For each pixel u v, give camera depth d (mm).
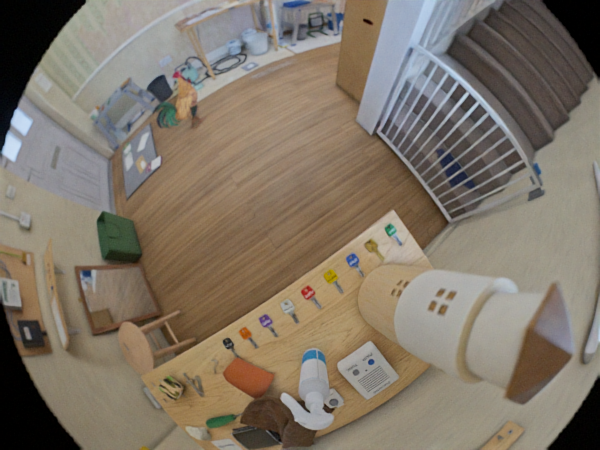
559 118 369
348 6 663
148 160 1274
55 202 428
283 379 310
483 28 448
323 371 243
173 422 509
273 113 1350
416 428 191
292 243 1148
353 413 290
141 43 756
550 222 290
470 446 79
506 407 93
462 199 1001
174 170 1252
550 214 305
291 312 338
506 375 51
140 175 1245
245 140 1296
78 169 778
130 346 572
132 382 494
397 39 564
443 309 131
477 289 112
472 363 86
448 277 161
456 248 805
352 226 1172
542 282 217
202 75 1487
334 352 324
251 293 1084
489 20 389
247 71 1481
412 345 158
